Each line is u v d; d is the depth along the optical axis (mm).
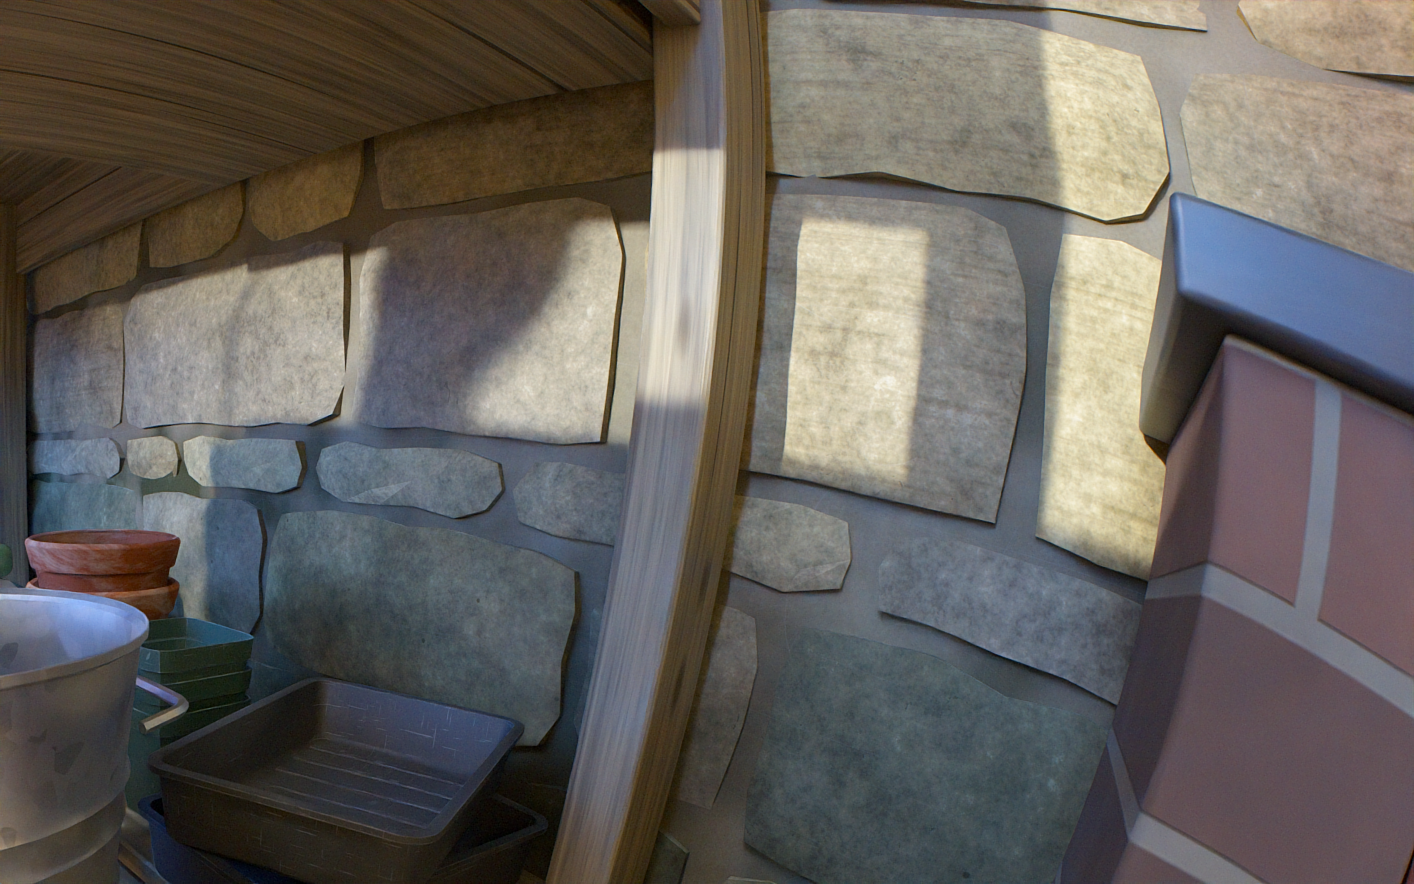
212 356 767
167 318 819
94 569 603
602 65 315
